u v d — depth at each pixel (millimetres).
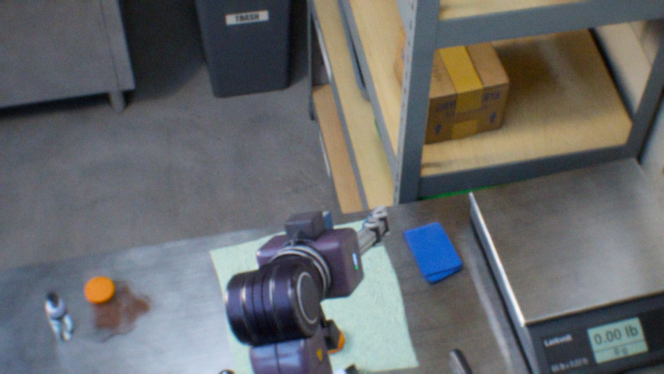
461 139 2024
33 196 2966
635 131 2005
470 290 1806
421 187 1992
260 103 3202
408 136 1861
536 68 2140
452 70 1952
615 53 2144
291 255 1076
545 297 1717
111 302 1760
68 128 3112
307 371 1000
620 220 1812
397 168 1964
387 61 2133
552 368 1687
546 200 1830
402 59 2039
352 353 1725
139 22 3375
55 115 3139
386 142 2044
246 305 993
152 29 3360
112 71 2946
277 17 2977
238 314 995
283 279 991
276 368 1006
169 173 3034
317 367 1013
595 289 1730
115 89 3002
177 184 3012
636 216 1819
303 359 999
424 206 1904
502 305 1792
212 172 3043
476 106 1964
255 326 994
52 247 2871
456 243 1861
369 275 1813
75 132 3105
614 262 1762
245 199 2993
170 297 1772
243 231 1855
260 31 3007
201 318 1751
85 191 2984
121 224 2925
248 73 3138
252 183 3027
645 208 1830
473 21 1677
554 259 1760
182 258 1817
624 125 2063
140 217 2941
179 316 1752
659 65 1867
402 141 1880
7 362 1689
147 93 3204
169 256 1818
